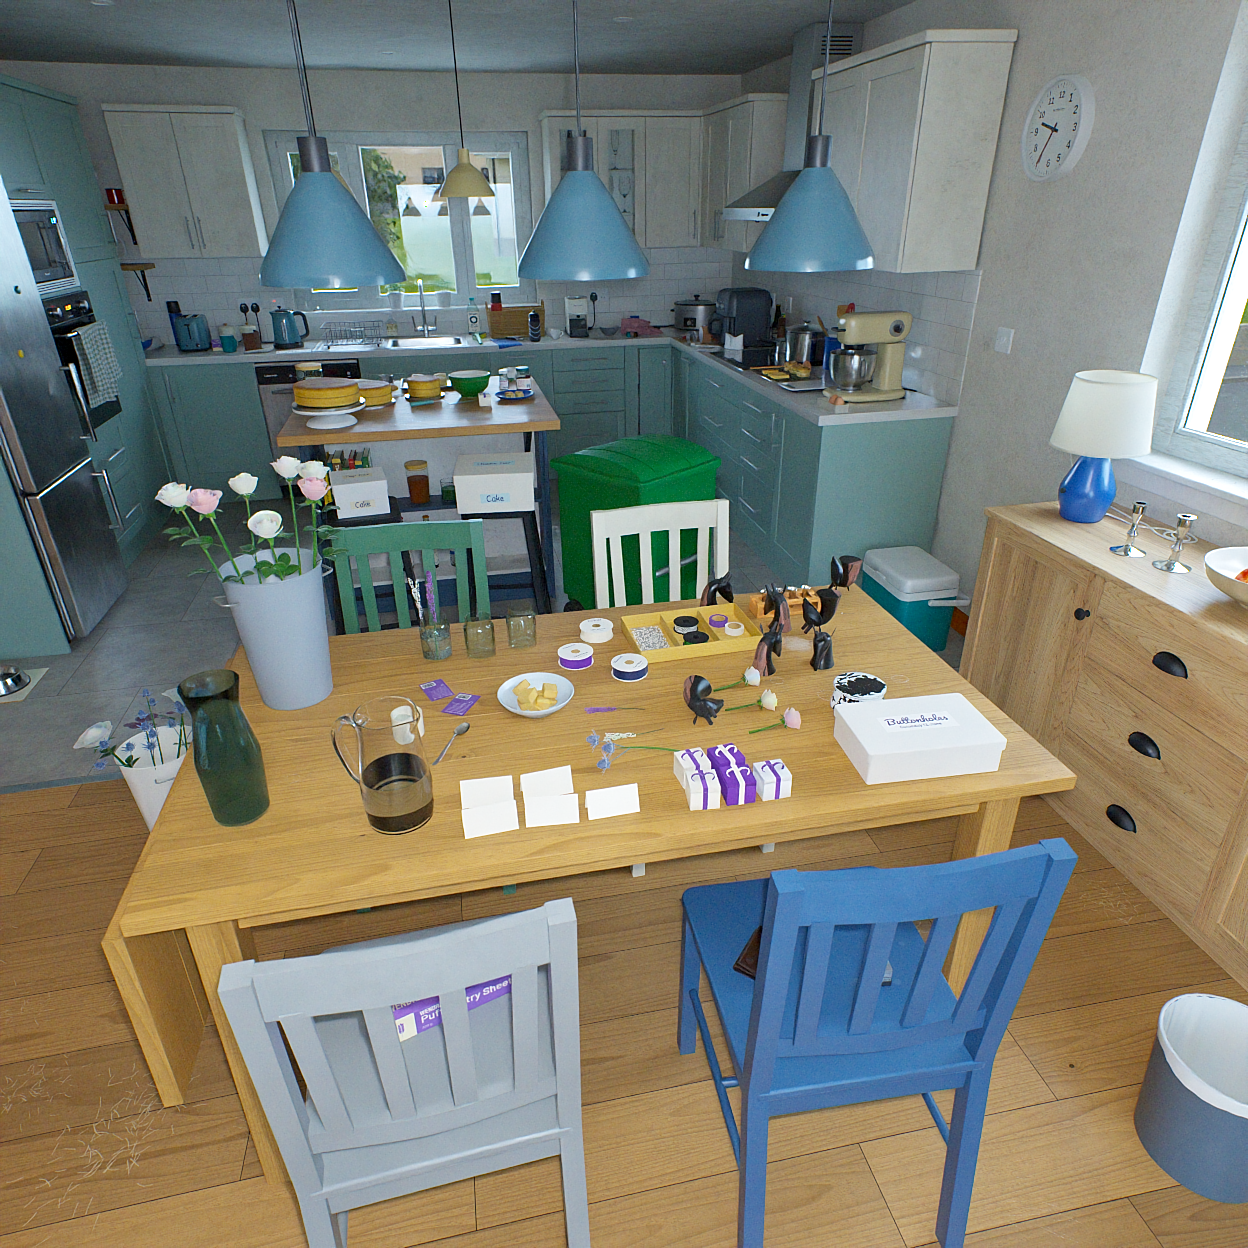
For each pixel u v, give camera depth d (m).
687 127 5.237
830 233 1.379
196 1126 1.755
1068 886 2.314
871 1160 1.667
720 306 5.096
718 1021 1.948
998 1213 1.582
